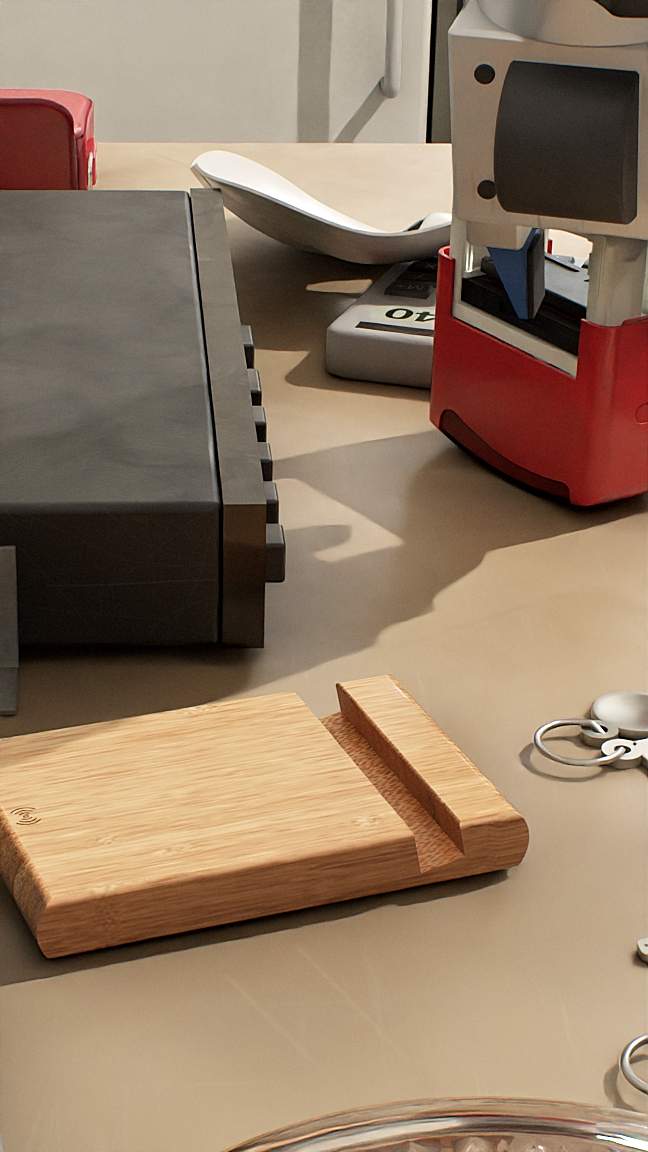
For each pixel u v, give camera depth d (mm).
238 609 715
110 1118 532
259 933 598
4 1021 563
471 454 867
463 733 690
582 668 727
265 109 2072
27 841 599
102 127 2069
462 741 686
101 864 591
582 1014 571
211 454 734
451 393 863
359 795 623
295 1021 566
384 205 1142
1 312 842
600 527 819
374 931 600
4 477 714
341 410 909
